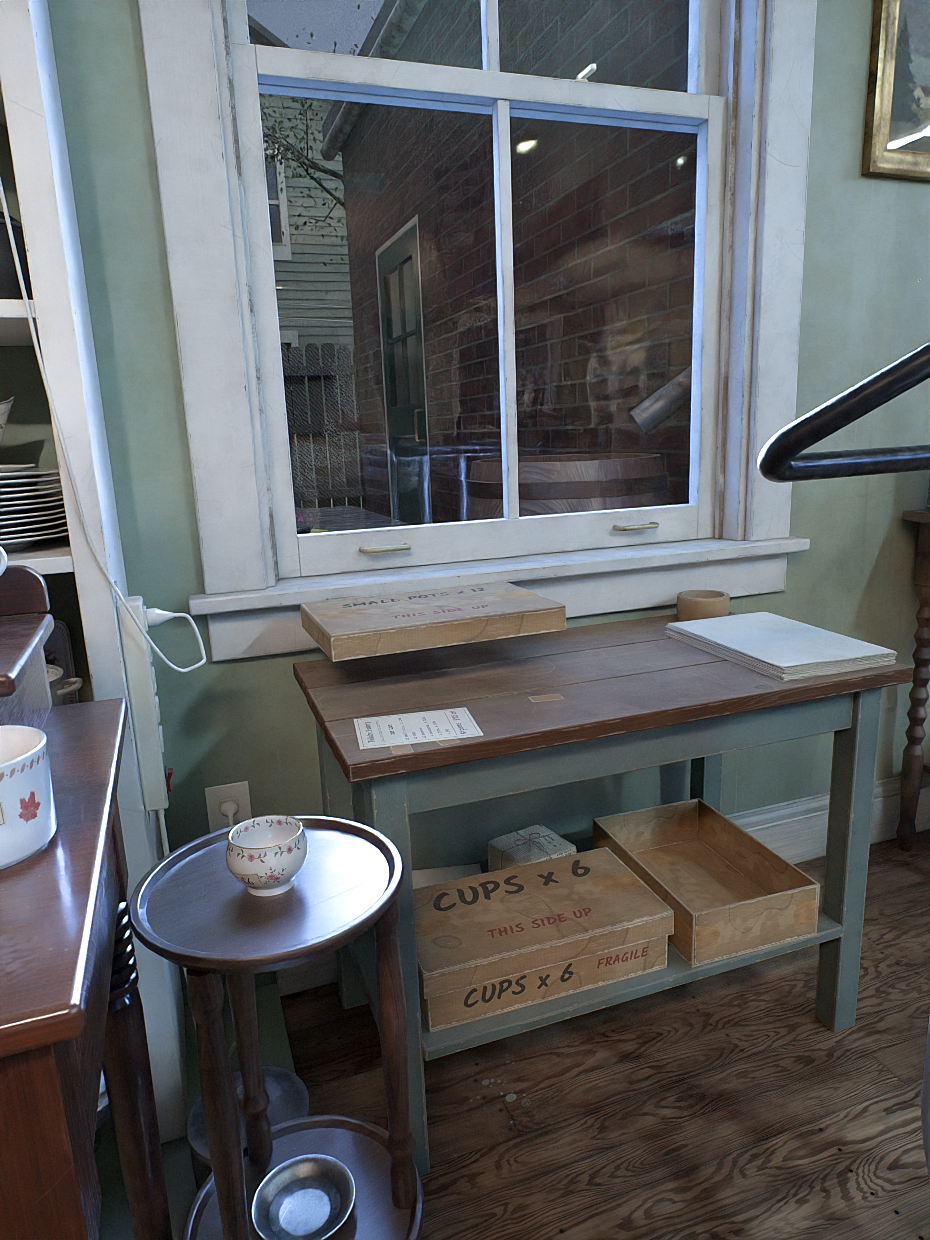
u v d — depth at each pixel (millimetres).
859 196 1562
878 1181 1074
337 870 738
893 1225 1015
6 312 890
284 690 1376
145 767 1058
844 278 1588
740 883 1406
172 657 1303
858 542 1734
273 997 1442
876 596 1782
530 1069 1284
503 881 1271
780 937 1242
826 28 1467
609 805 1653
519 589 1318
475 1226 1035
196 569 1288
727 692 1114
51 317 903
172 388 1224
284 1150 880
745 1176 1088
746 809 1779
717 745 1140
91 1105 461
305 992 1482
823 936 1271
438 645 1133
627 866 1366
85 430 937
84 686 1267
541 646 1384
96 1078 487
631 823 1504
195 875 739
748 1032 1343
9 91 849
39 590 722
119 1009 750
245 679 1350
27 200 874
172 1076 1136
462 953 1101
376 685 1206
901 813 1867
